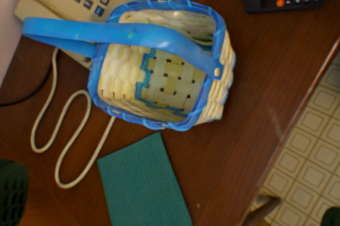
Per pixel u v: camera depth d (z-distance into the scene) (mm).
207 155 468
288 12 434
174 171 494
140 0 434
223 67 369
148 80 530
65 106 633
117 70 488
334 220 85
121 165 545
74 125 622
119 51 486
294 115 414
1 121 750
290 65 423
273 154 421
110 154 559
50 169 642
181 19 429
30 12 581
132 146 535
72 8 593
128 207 526
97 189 571
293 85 418
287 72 424
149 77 531
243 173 438
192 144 483
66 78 652
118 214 534
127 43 275
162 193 496
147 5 429
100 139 582
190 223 464
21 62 739
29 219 606
